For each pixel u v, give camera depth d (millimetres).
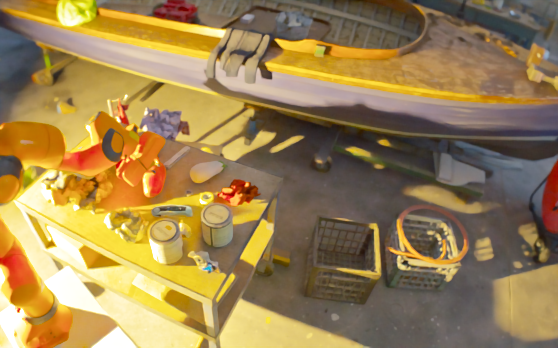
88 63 3737
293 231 2355
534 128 2365
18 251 909
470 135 2373
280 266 2154
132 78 3553
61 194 1328
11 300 821
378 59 2118
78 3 2294
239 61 1993
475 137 2422
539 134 2473
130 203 1416
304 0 3670
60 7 2255
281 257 2142
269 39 2084
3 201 717
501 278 2196
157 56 2235
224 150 2866
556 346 1832
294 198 2567
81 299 1211
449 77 2054
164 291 1439
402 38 3393
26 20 2578
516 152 2790
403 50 2156
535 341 1861
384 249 2307
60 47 2715
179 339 1760
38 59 3763
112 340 1690
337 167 2847
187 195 1474
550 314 1999
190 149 1673
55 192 1307
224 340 1787
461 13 3903
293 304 1979
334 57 2095
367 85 1970
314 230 2081
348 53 2089
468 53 2330
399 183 2782
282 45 2119
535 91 2081
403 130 2295
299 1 3671
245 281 1579
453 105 2033
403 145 2915
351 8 3540
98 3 3874
